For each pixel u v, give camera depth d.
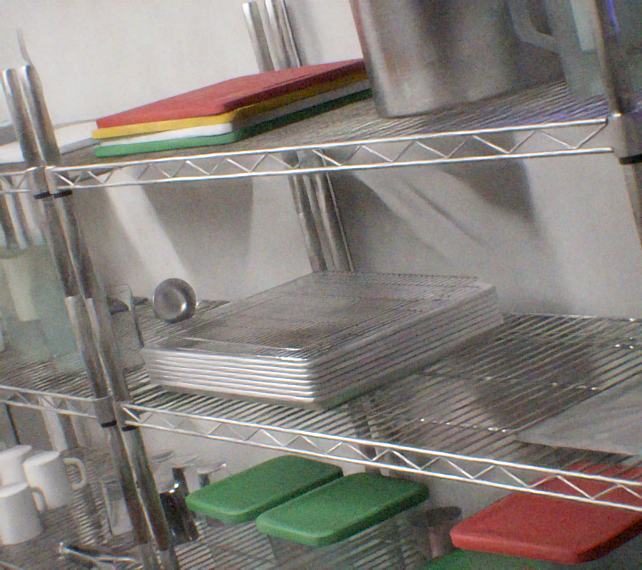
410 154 2.696
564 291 2.505
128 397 2.658
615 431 1.905
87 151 2.730
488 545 2.053
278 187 3.029
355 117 2.200
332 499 2.508
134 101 3.343
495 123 1.790
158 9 3.164
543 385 2.168
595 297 2.455
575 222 2.440
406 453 2.969
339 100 2.361
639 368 2.428
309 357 2.408
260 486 2.659
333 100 2.356
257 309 2.748
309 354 2.426
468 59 1.979
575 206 2.429
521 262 2.562
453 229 2.668
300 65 2.855
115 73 3.369
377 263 2.860
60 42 3.511
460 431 2.066
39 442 5.058
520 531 2.058
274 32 2.800
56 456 3.560
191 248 3.345
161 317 3.133
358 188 2.836
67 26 3.466
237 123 2.274
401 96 2.028
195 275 3.366
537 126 1.690
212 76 3.088
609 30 1.582
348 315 2.406
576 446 1.876
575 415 1.993
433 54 1.987
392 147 2.727
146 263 3.513
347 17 2.715
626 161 1.606
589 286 2.458
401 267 2.809
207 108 2.280
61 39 3.504
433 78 1.995
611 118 1.602
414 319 2.361
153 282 3.515
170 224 3.382
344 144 1.959
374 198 2.809
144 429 3.763
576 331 2.512
